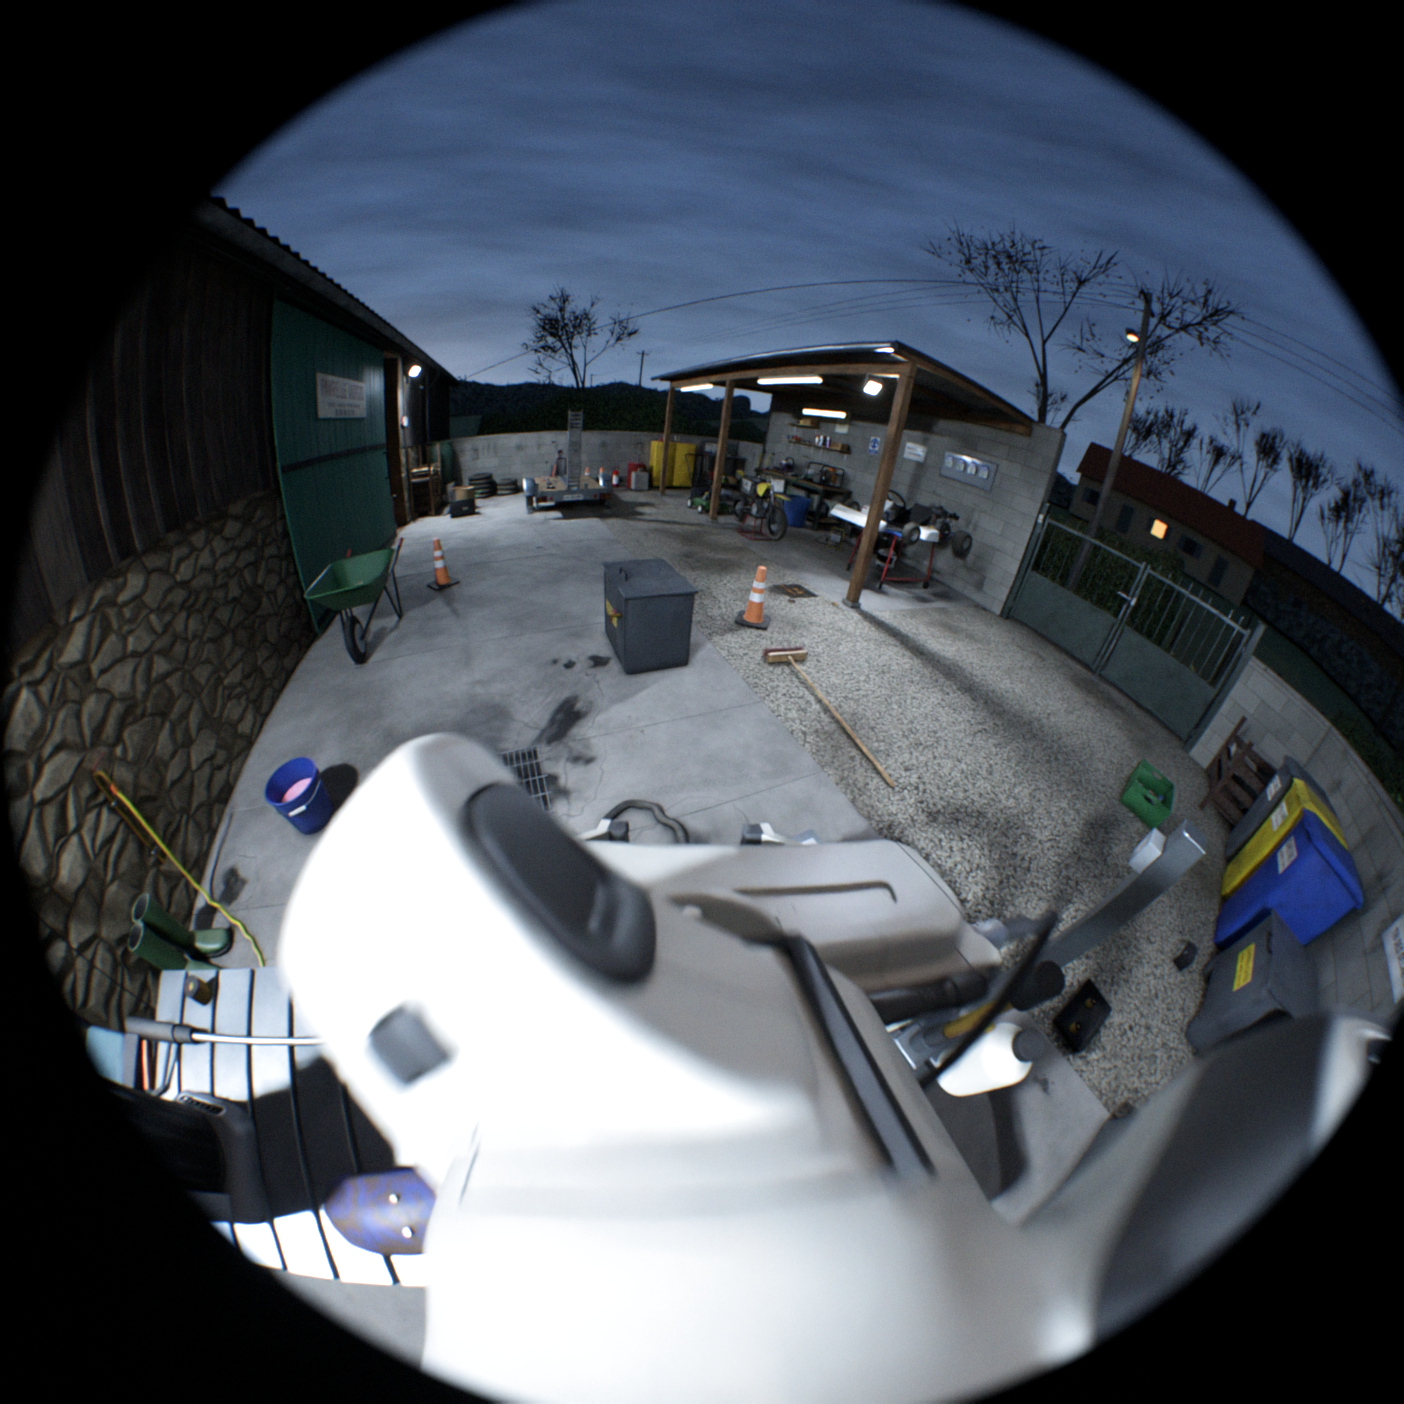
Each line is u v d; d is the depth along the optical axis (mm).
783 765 2045
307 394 1598
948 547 5253
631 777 1841
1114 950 1235
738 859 154
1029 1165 590
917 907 119
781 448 7981
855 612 3873
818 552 5569
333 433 2206
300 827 1126
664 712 2251
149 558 546
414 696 2023
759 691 2542
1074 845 1768
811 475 6466
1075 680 3615
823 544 6048
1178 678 2841
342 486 2594
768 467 7772
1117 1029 927
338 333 1728
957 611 4556
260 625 1552
